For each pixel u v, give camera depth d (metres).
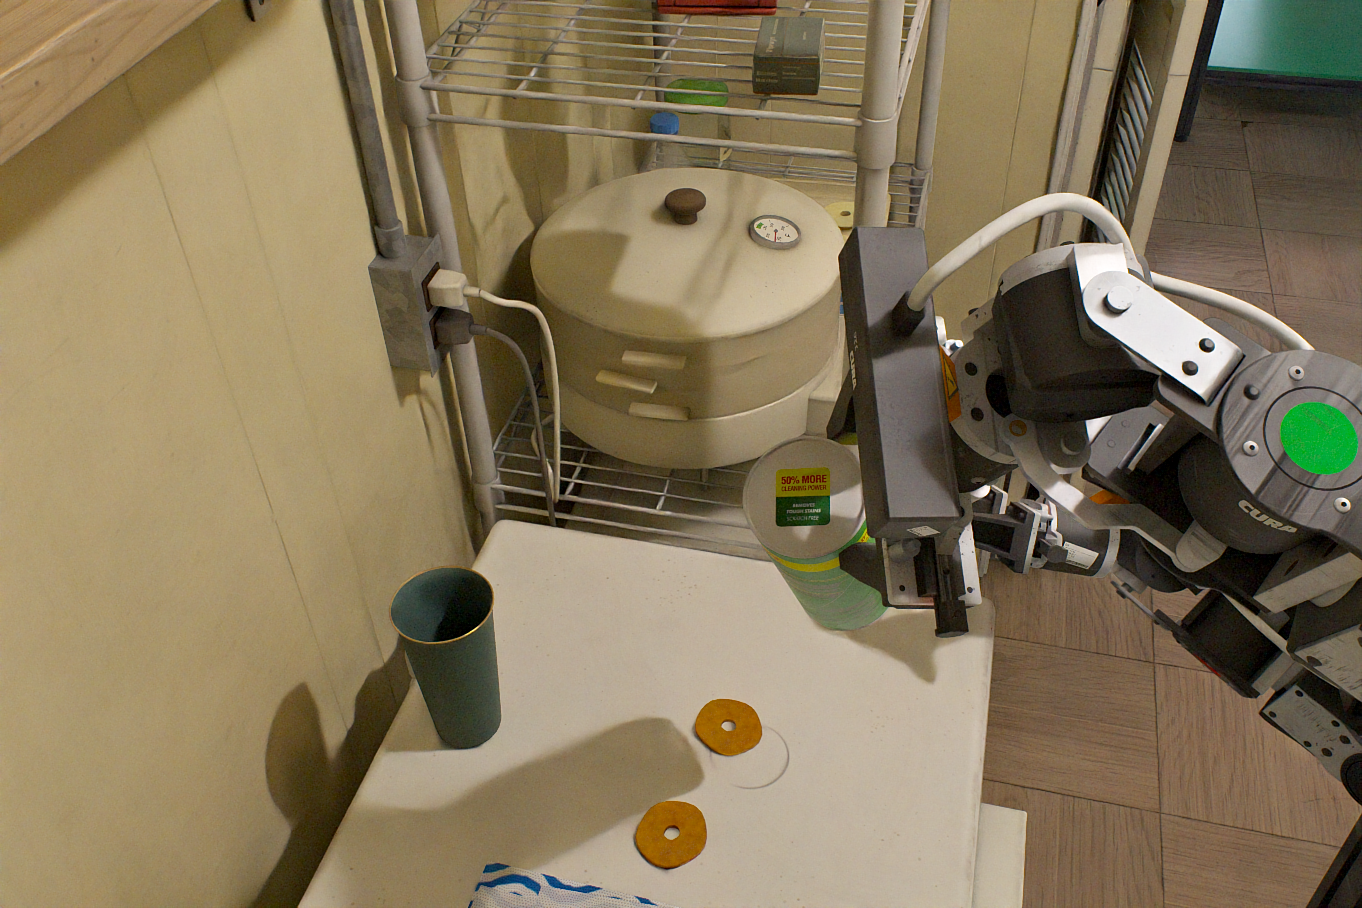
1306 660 0.459
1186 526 0.492
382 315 1.064
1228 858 1.878
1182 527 0.492
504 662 1.021
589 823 0.906
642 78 1.761
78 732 0.755
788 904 0.853
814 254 1.235
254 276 0.871
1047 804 1.958
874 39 0.881
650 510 1.253
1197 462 0.449
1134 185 1.832
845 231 1.632
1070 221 1.857
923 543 0.561
